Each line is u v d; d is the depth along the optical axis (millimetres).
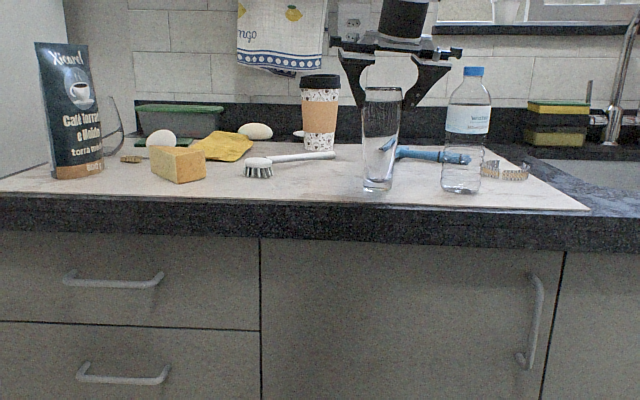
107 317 674
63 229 613
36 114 979
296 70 1040
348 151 930
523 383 661
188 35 1110
